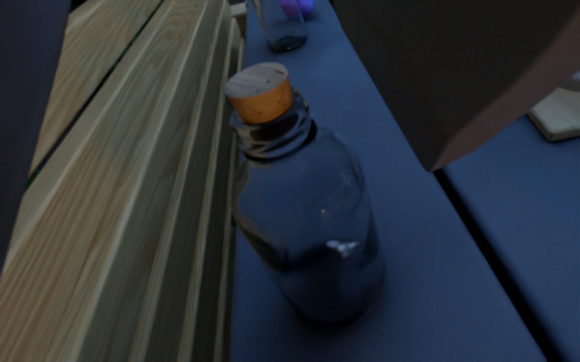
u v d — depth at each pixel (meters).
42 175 0.197
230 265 0.388
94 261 0.210
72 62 0.229
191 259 0.307
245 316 0.130
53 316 0.164
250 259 0.149
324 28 0.347
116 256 0.215
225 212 0.419
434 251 0.140
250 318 0.129
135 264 0.230
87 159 0.217
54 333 0.162
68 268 0.180
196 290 0.302
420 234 0.147
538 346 0.111
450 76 0.051
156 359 0.225
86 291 0.195
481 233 0.147
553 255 0.132
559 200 0.151
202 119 0.439
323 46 0.313
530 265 0.130
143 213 0.256
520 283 0.127
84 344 0.174
